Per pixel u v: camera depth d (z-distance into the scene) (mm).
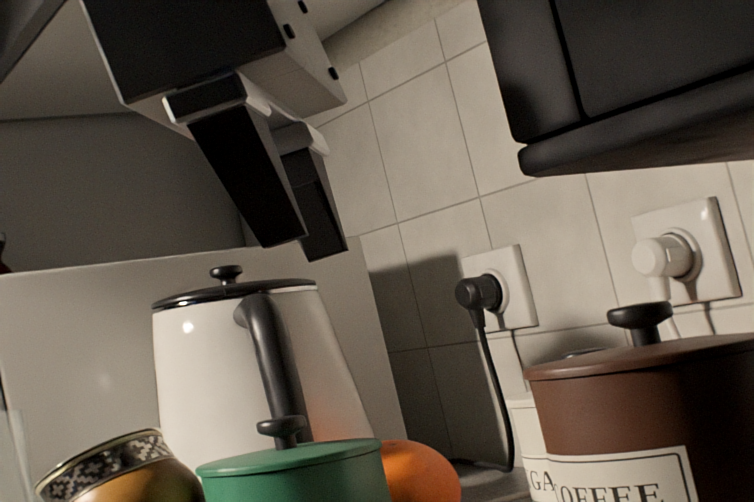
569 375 504
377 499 688
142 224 1538
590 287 1000
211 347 856
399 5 1197
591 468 503
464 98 1112
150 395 1005
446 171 1157
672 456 485
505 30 365
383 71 1226
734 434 487
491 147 1088
